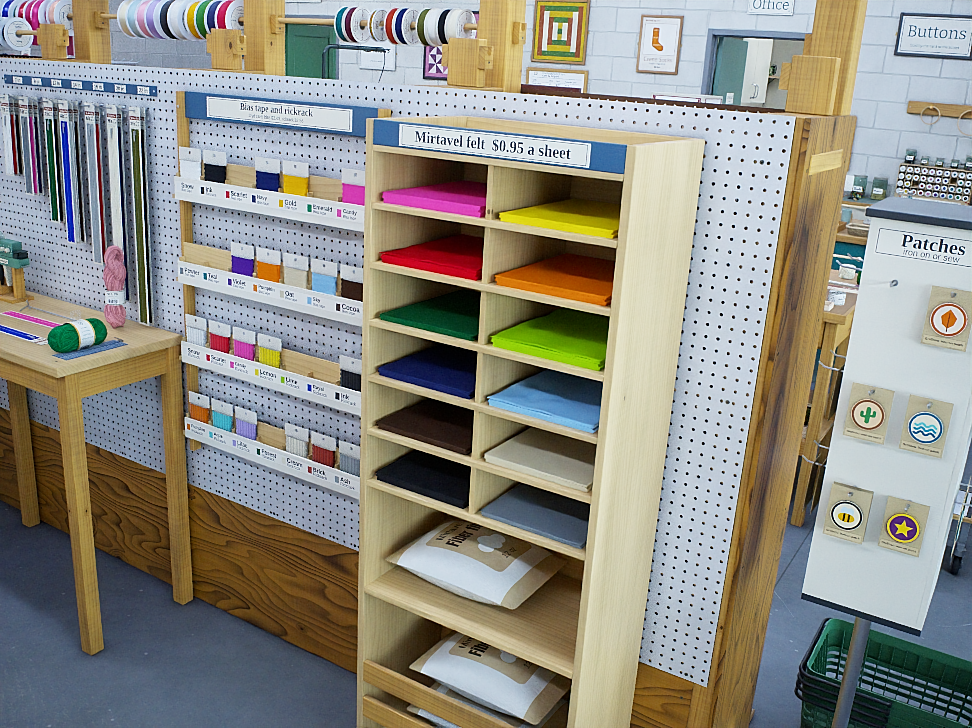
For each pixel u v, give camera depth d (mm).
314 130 2285
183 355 2681
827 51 1937
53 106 2799
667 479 2011
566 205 1842
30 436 3320
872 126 7063
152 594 3033
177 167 2598
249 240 2513
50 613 2893
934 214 1594
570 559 2183
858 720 2306
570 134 1929
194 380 2749
